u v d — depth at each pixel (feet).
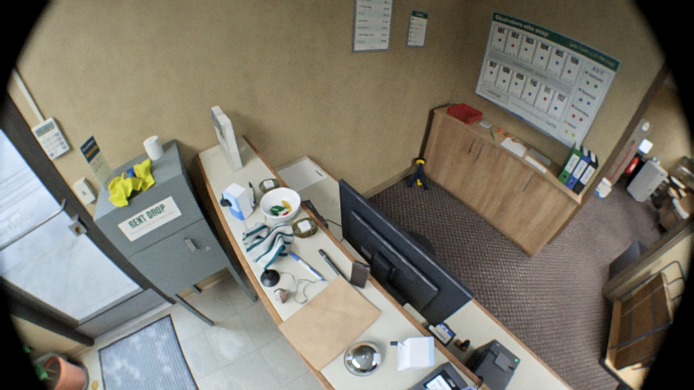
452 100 7.518
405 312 1.776
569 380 2.987
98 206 1.912
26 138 1.206
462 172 7.003
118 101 2.045
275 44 3.135
